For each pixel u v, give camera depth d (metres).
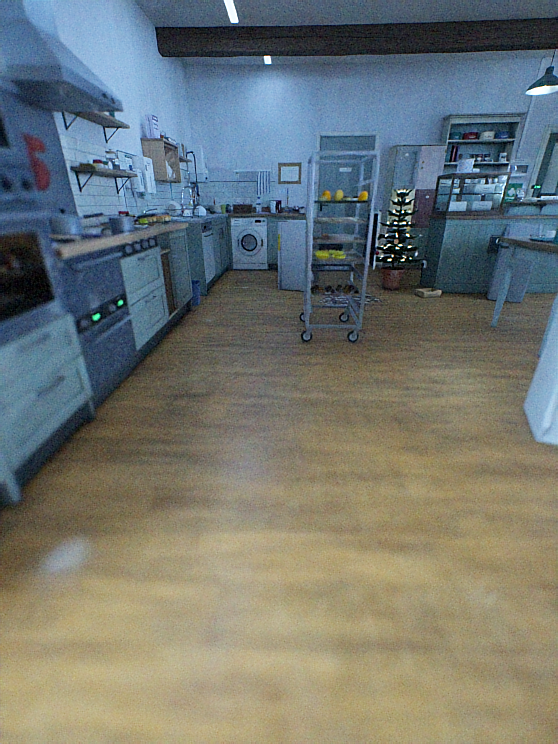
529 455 1.687
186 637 0.989
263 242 5.962
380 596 1.089
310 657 0.946
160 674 0.915
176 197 5.092
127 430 1.869
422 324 3.457
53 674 0.919
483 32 4.237
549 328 2.630
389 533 1.292
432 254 4.664
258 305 4.095
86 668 0.929
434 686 0.894
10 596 1.096
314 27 4.257
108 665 0.934
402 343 3.000
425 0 3.761
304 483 1.517
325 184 6.101
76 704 0.865
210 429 1.875
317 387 2.295
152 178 3.889
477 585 1.122
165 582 1.129
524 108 5.583
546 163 5.884
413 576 1.146
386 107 5.620
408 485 1.507
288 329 3.331
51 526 1.325
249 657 0.947
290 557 1.205
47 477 1.557
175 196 5.047
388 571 1.161
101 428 1.887
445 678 0.908
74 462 1.644
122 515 1.367
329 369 2.540
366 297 4.413
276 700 0.868
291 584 1.122
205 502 1.423
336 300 4.285
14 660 0.948
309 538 1.272
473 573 1.157
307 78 5.496
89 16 2.928
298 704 0.861
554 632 1.006
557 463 1.638
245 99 5.631
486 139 5.493
